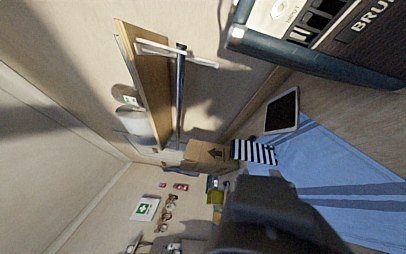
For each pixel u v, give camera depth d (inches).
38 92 24.68
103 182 58.68
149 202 58.16
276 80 15.72
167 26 12.74
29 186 29.99
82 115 31.72
